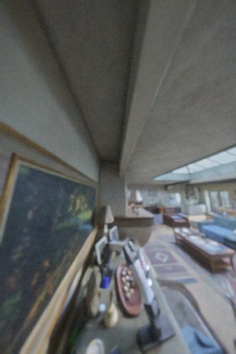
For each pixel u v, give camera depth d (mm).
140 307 530
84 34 381
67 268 542
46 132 385
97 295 591
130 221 1427
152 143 1211
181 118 807
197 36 386
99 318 494
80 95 618
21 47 279
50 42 400
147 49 268
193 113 757
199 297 1259
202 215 5960
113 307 508
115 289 644
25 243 283
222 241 2429
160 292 626
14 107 262
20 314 271
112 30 372
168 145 1261
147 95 394
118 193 1508
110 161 1892
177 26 231
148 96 398
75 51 426
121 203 1450
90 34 381
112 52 429
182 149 1376
